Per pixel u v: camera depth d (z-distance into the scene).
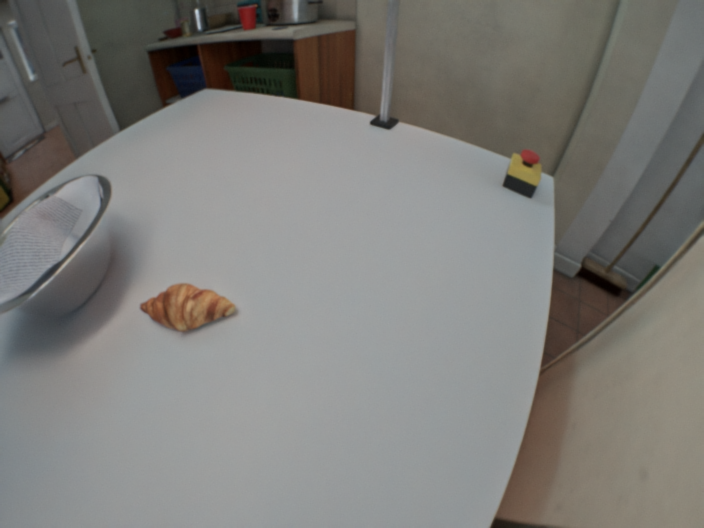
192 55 1.831
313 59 1.123
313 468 0.240
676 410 0.148
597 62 0.737
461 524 0.196
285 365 0.311
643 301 0.280
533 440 0.406
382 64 1.316
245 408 0.277
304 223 0.461
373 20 1.164
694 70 0.420
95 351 0.304
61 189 0.380
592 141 0.852
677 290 0.212
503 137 1.223
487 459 0.236
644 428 0.180
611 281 1.148
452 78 1.176
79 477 0.197
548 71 0.896
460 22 0.969
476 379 0.295
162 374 0.295
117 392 0.273
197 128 0.739
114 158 0.664
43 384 0.261
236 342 0.327
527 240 0.440
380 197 0.505
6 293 0.232
